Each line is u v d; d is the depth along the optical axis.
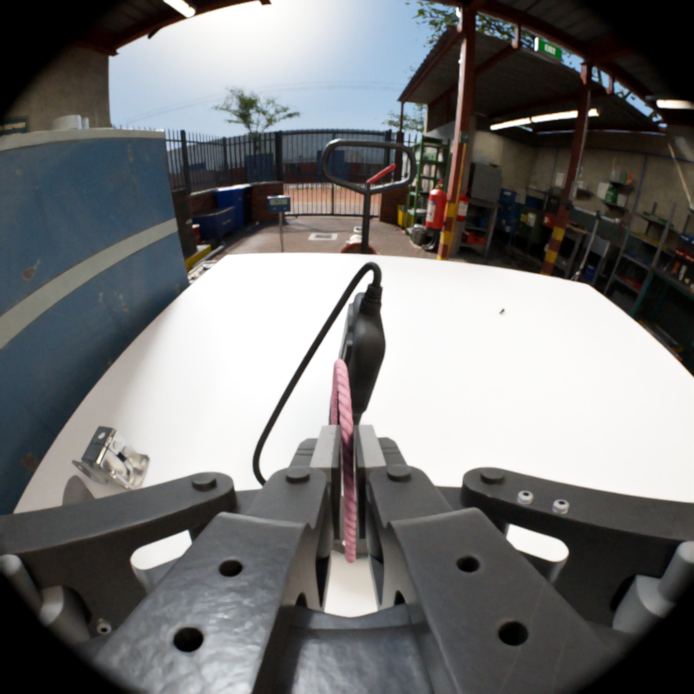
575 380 0.307
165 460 0.199
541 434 0.237
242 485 0.193
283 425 0.248
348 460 0.083
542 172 4.124
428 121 4.131
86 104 1.118
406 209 4.841
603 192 2.683
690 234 1.342
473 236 4.029
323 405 0.271
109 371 0.285
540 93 2.122
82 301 0.258
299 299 0.462
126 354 0.317
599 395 0.280
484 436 0.240
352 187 0.898
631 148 1.851
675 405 0.244
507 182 4.763
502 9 0.947
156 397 0.260
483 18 2.922
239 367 0.312
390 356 0.341
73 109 1.007
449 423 0.255
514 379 0.309
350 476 0.083
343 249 1.853
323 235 4.236
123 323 0.352
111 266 0.309
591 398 0.276
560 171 3.577
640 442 0.205
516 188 4.818
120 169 0.274
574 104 1.997
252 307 0.435
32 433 0.165
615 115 1.680
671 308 1.805
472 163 2.996
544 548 0.141
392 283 0.535
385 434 0.244
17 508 0.101
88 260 0.259
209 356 0.326
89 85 1.019
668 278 1.510
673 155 1.217
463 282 0.568
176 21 1.092
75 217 0.217
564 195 2.109
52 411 0.202
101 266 0.287
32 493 0.123
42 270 0.181
